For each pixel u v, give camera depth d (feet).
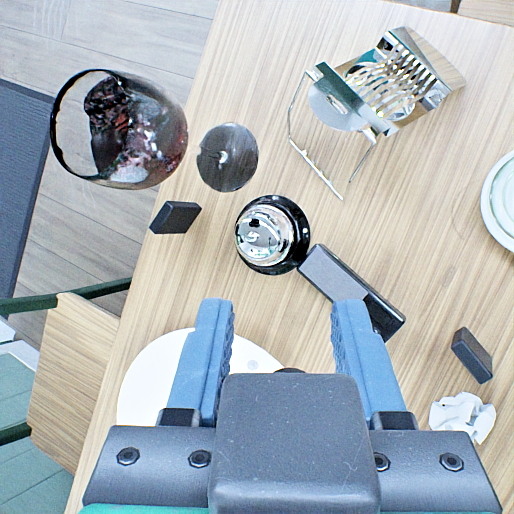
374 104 1.470
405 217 1.448
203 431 0.328
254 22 1.631
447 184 1.390
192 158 1.768
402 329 1.468
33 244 5.704
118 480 0.292
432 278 1.422
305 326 1.608
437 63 1.341
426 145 1.410
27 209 5.707
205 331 0.477
